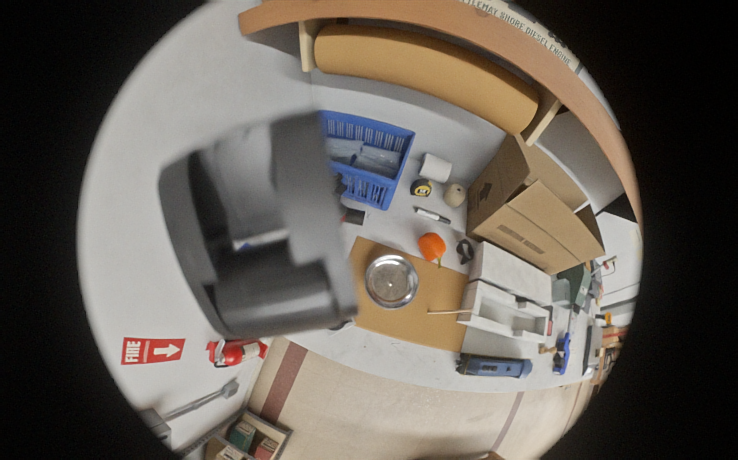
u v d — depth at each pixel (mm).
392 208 580
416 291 433
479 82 199
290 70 380
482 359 346
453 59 188
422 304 459
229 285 68
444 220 559
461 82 217
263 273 72
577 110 84
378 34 194
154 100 103
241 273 71
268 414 838
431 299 466
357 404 962
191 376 347
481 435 739
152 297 225
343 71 294
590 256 265
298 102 515
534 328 406
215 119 268
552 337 397
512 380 344
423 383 366
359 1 102
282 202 62
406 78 264
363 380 1053
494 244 519
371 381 1052
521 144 374
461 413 897
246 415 734
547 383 306
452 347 409
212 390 468
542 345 388
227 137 56
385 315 443
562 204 241
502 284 422
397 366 387
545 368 341
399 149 683
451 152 587
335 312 78
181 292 327
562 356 327
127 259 152
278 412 862
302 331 82
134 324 158
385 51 217
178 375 282
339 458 699
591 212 293
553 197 248
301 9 118
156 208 211
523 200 318
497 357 361
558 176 356
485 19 69
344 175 488
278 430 729
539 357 368
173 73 103
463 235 560
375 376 1070
